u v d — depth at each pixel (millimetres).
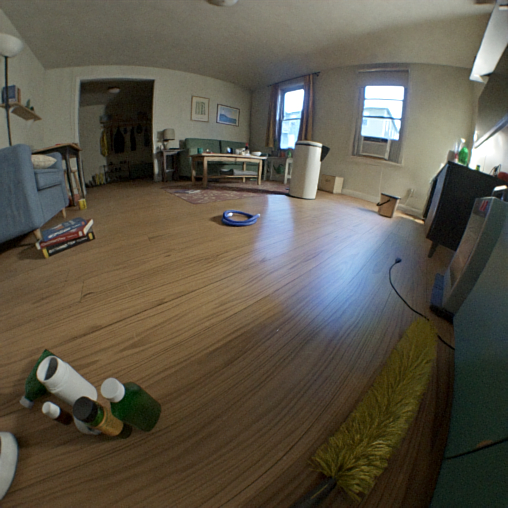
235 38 1446
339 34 1148
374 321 370
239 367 268
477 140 702
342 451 117
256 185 2530
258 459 140
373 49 1233
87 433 95
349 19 846
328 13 836
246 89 3292
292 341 324
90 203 1408
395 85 1491
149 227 808
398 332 335
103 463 80
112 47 979
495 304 128
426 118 1428
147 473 94
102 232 722
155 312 350
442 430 122
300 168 1633
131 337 280
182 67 2090
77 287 360
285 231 865
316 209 1391
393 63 1344
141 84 2361
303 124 2727
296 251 679
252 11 926
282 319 375
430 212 815
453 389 178
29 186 401
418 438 128
